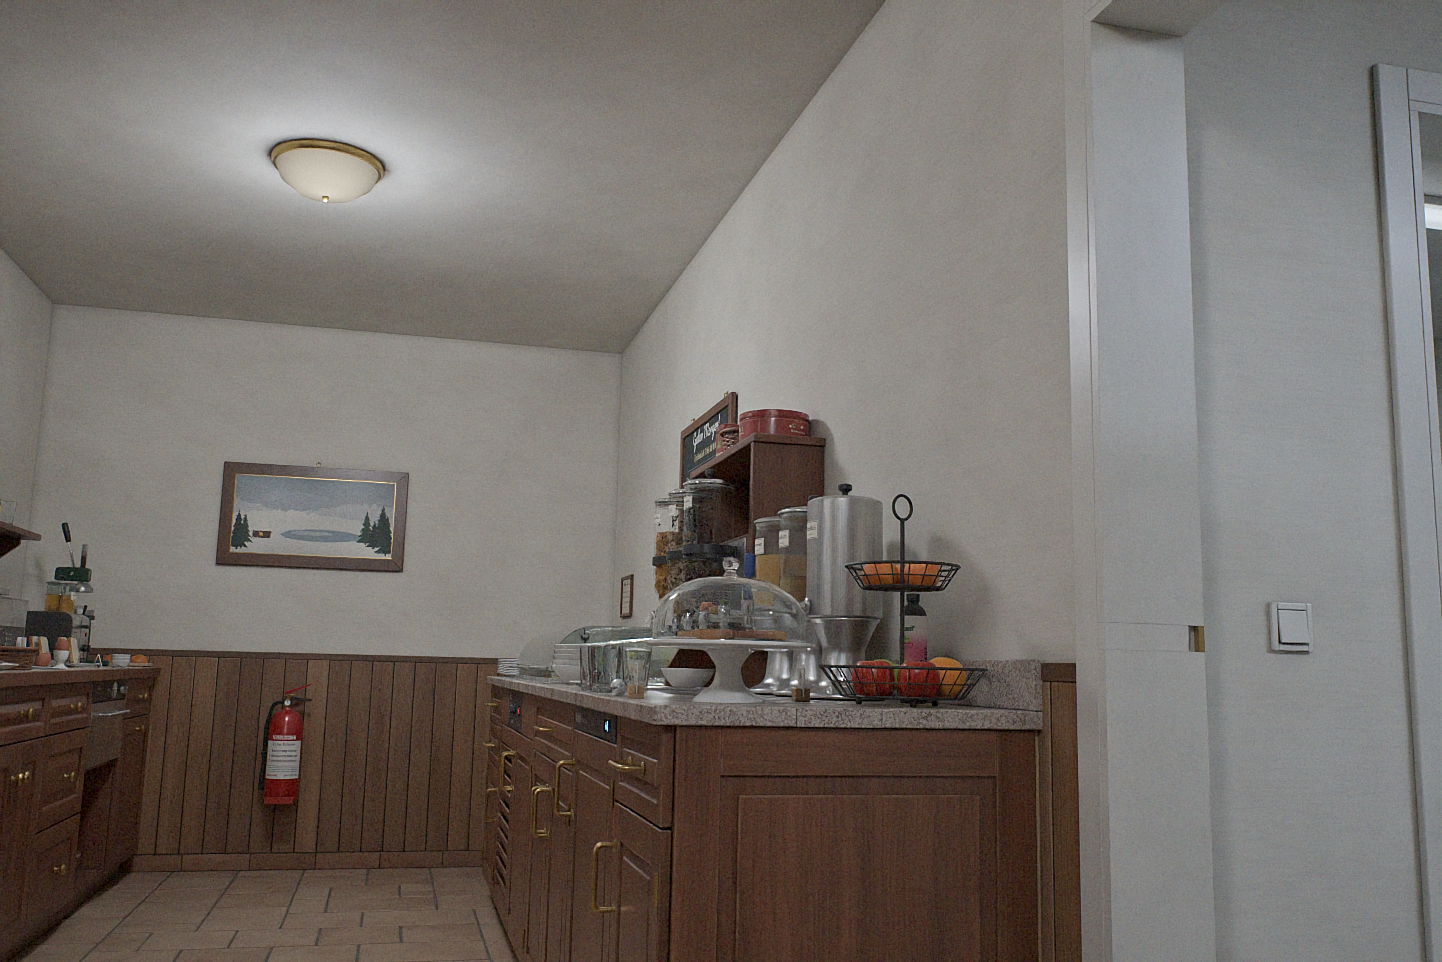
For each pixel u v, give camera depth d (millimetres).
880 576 2137
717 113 3537
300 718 5551
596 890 2156
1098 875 1804
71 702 4082
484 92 3443
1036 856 1986
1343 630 2076
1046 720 1994
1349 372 2155
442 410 6023
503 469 6058
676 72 3300
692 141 3730
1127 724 1816
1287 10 2234
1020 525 2129
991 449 2252
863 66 3045
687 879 1833
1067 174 2016
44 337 5533
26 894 3692
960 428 2384
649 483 5375
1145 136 1971
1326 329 2155
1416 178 2234
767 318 3736
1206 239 2118
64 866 3996
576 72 3314
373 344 5983
